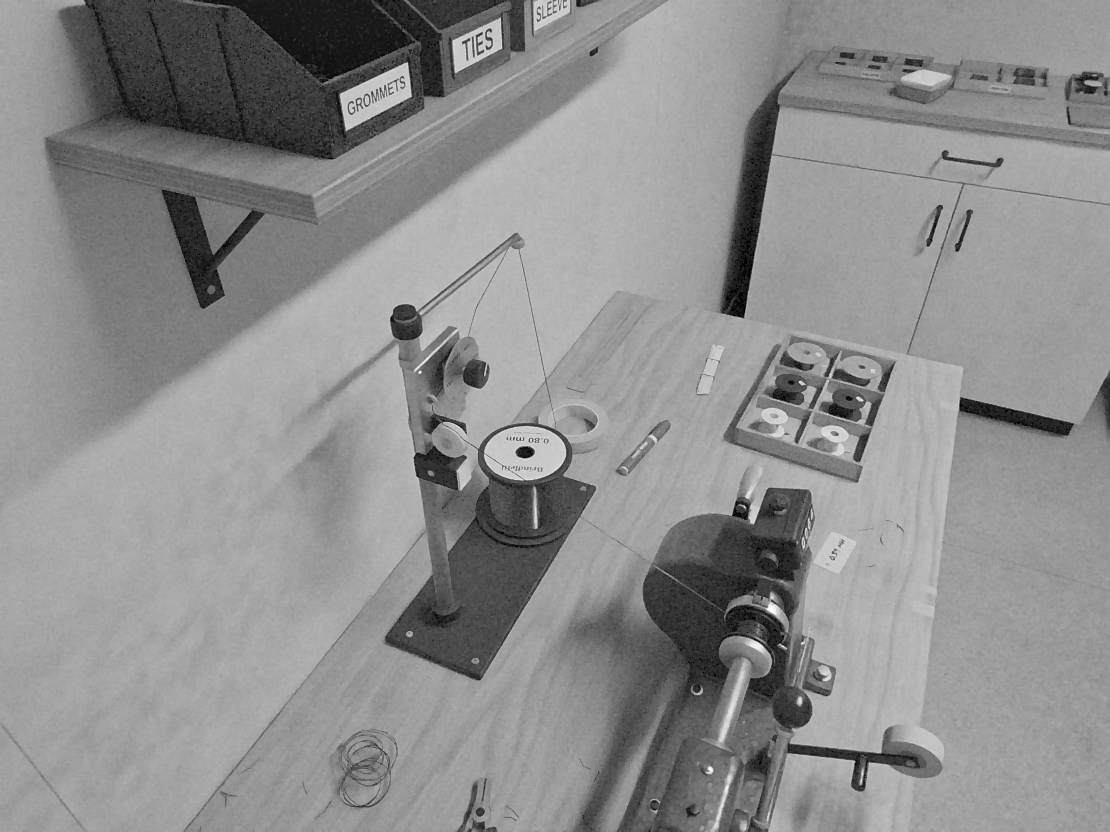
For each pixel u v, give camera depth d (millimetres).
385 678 930
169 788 766
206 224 628
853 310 2434
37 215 507
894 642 971
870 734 879
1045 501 2236
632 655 955
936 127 2061
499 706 903
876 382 1366
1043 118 1991
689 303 2278
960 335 2343
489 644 954
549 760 854
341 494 900
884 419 1302
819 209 2302
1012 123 1979
